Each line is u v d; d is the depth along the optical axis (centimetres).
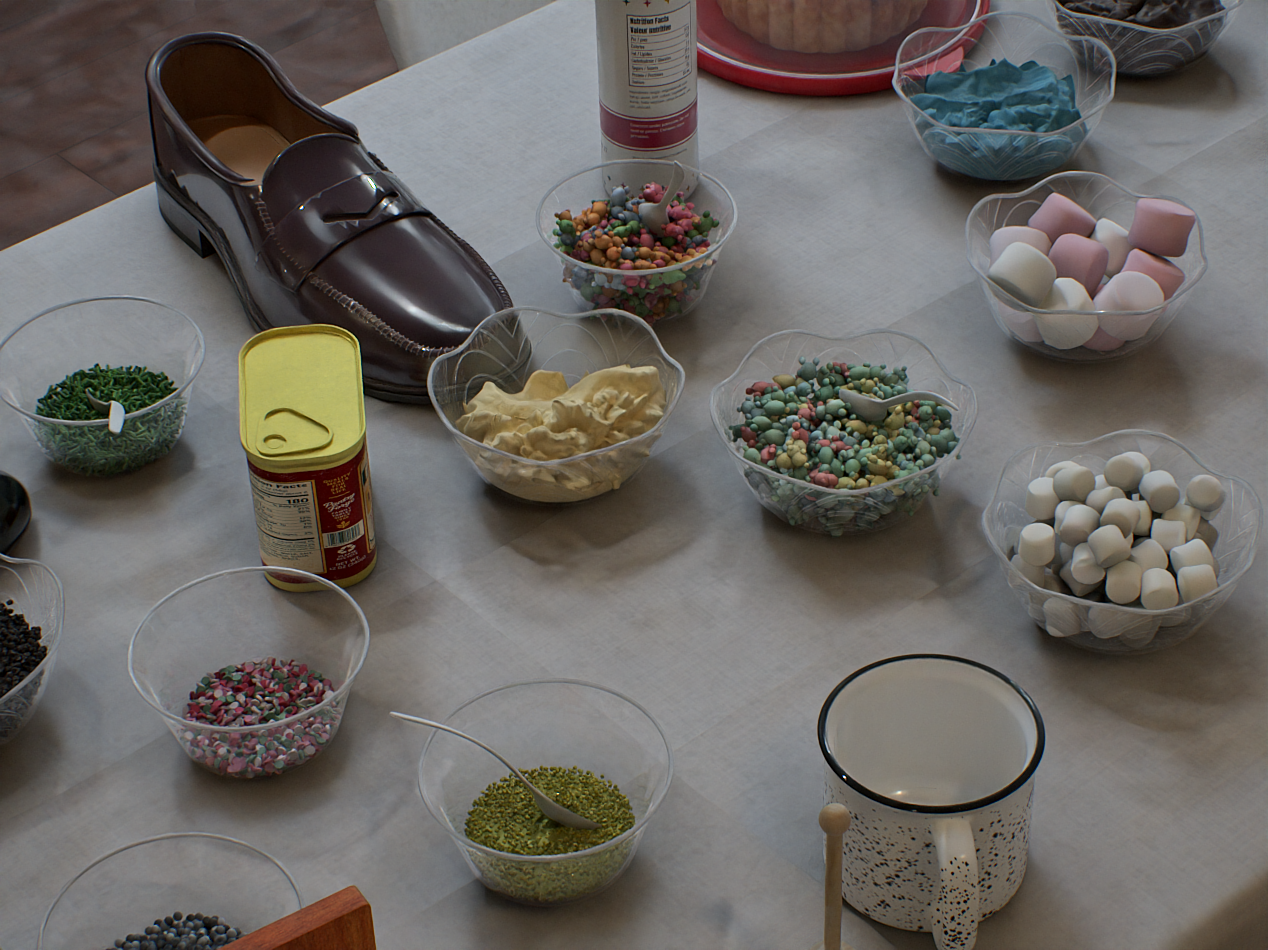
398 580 137.6
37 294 156.5
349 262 149.0
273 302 151.1
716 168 164.1
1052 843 123.3
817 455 137.9
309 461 131.7
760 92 170.3
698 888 121.9
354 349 138.4
